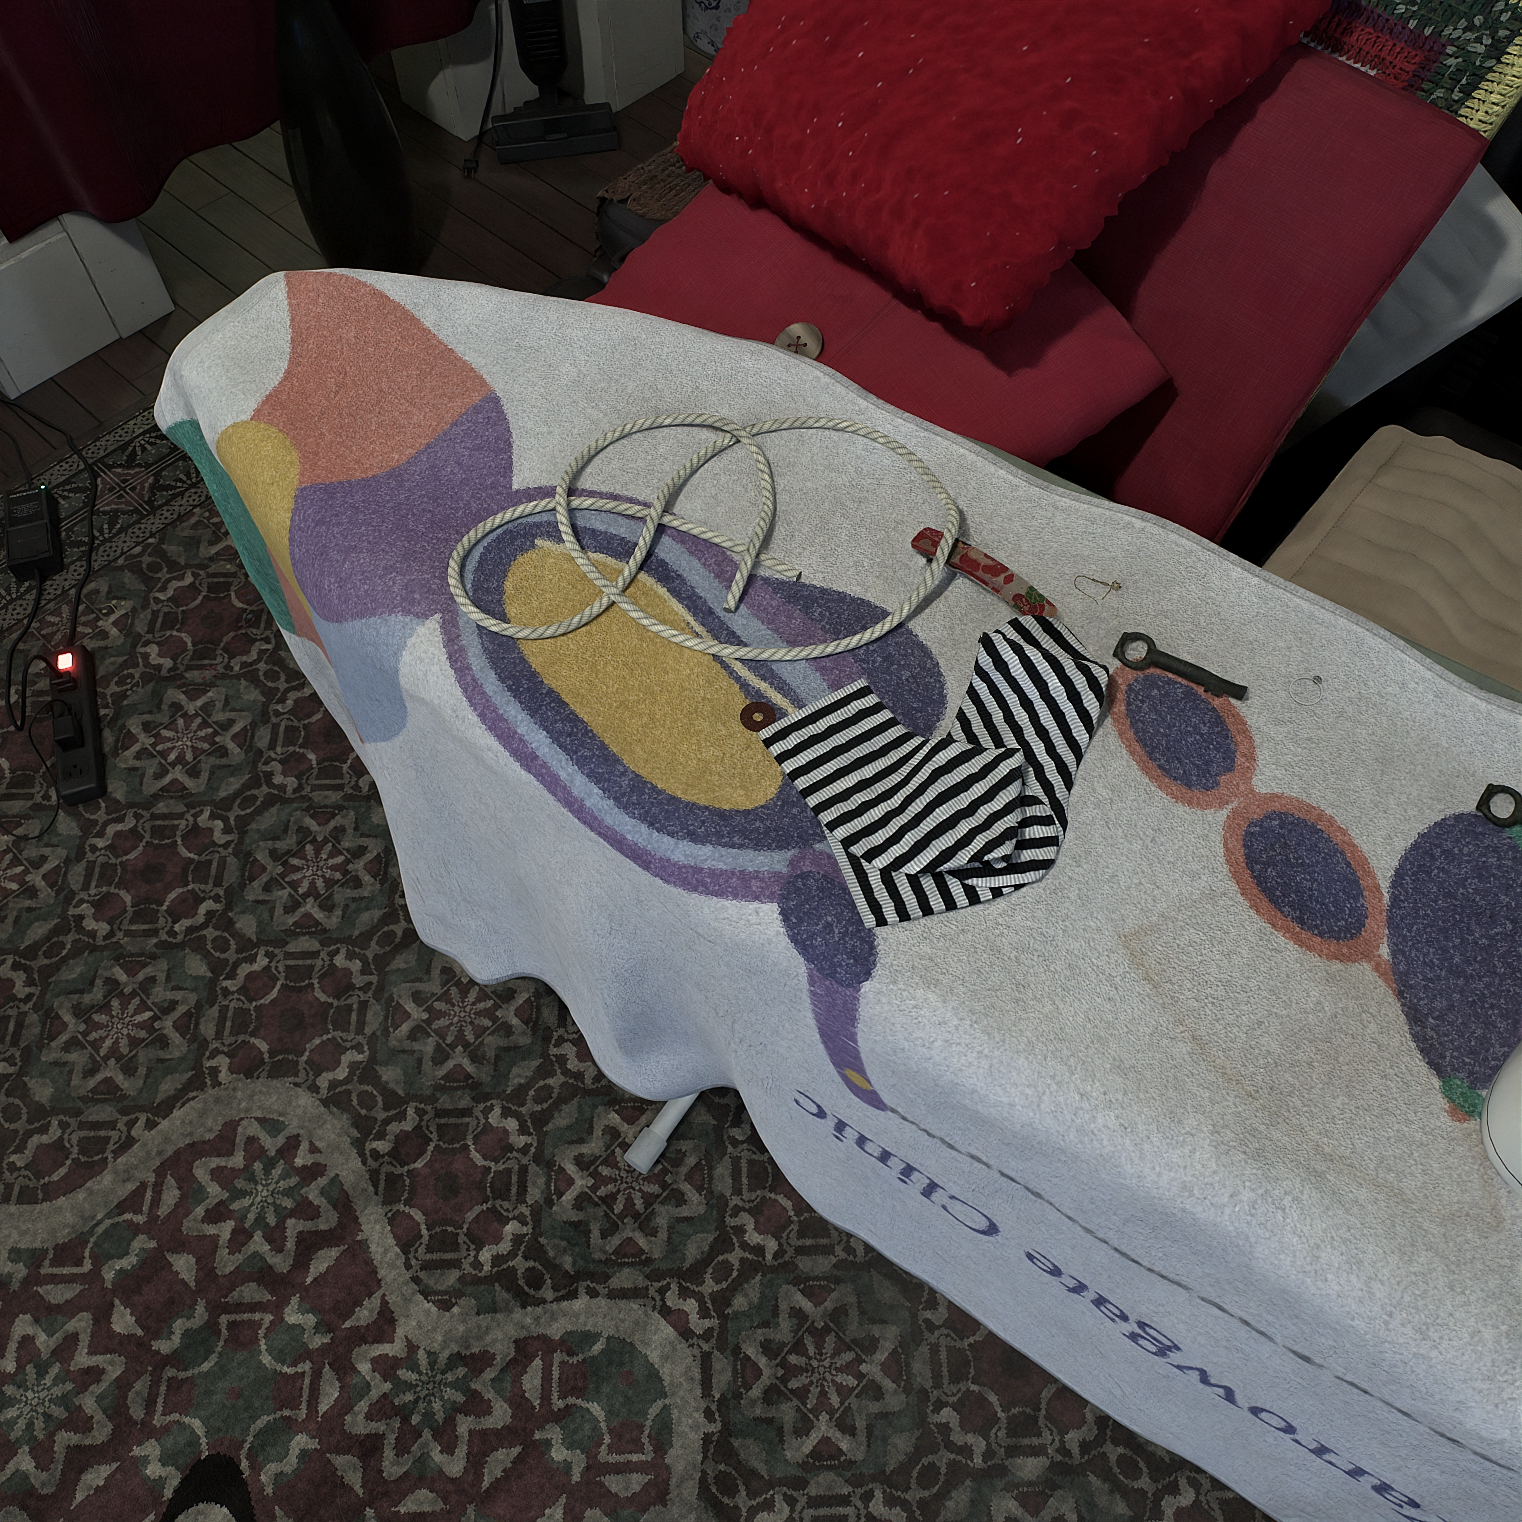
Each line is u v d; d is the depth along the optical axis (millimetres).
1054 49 936
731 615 829
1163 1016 691
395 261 2274
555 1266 1473
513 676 792
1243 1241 636
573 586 840
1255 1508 1352
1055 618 810
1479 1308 610
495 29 2471
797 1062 821
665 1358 1424
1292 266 1001
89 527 2030
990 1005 687
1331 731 784
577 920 873
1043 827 743
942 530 866
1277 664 810
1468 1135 659
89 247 2129
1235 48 925
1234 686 790
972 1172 779
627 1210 1505
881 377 1037
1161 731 784
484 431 912
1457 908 724
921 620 827
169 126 2098
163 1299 1454
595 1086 1581
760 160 1040
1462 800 760
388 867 1733
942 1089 700
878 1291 1461
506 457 899
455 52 2427
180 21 2016
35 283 2105
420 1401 1402
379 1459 1373
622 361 948
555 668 804
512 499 879
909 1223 945
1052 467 1235
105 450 2125
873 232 971
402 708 866
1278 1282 638
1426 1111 665
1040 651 781
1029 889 729
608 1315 1447
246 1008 1631
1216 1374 774
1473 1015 692
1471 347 1580
